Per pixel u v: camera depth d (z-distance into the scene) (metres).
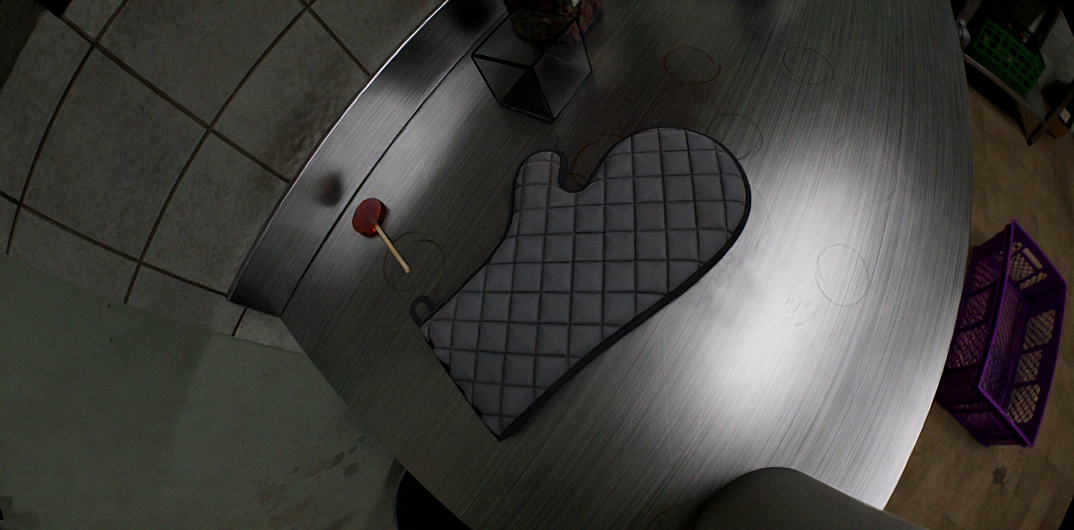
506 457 0.284
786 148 0.290
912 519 0.608
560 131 0.368
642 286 0.269
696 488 0.234
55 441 0.173
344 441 0.666
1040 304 0.498
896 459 0.182
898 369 0.204
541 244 0.304
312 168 0.369
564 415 0.282
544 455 0.276
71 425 0.197
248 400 0.438
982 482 0.510
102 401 0.237
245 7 0.234
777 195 0.281
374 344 0.356
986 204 0.763
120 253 0.228
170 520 0.346
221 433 0.410
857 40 0.294
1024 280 0.568
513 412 0.272
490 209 0.363
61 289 0.177
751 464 0.227
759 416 0.236
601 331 0.271
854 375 0.218
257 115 0.303
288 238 0.382
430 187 0.396
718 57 0.342
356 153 0.407
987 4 0.580
